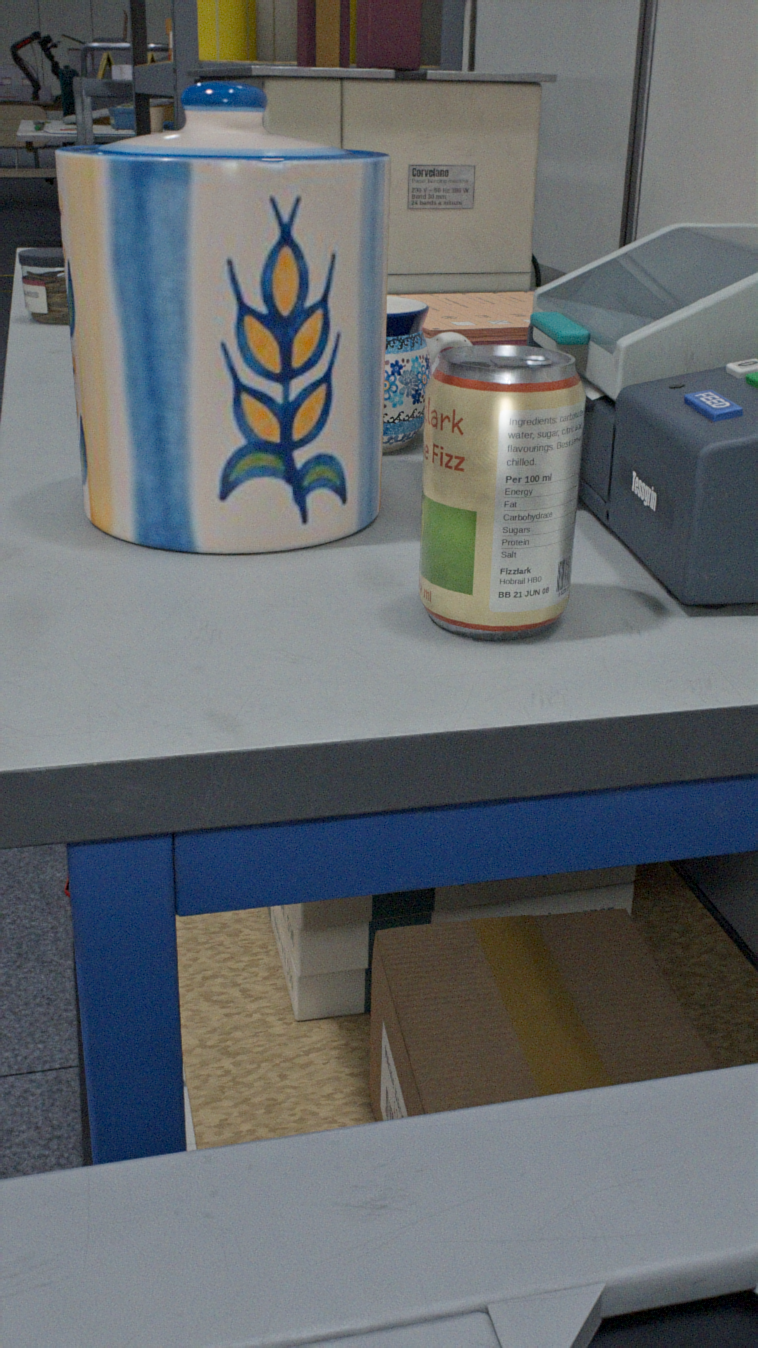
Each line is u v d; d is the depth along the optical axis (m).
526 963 0.961
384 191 0.650
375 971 0.995
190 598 0.608
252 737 0.480
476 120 1.412
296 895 0.543
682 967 1.228
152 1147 0.570
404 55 1.420
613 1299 0.392
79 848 0.506
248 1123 1.032
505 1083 0.845
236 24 2.127
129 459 0.656
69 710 0.497
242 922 1.280
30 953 1.528
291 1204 0.412
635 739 0.509
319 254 0.621
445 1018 0.903
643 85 1.531
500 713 0.502
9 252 7.785
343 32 1.692
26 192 12.030
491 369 0.523
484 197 1.446
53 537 0.686
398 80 1.378
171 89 2.124
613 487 0.689
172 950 0.534
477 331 1.190
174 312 0.617
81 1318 0.372
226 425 0.637
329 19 1.681
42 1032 1.402
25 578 0.628
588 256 1.734
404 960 0.962
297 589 0.622
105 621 0.580
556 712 0.504
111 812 0.469
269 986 1.190
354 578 0.638
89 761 0.461
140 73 2.707
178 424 0.638
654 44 1.506
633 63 1.562
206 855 0.526
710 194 1.405
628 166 1.587
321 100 1.364
